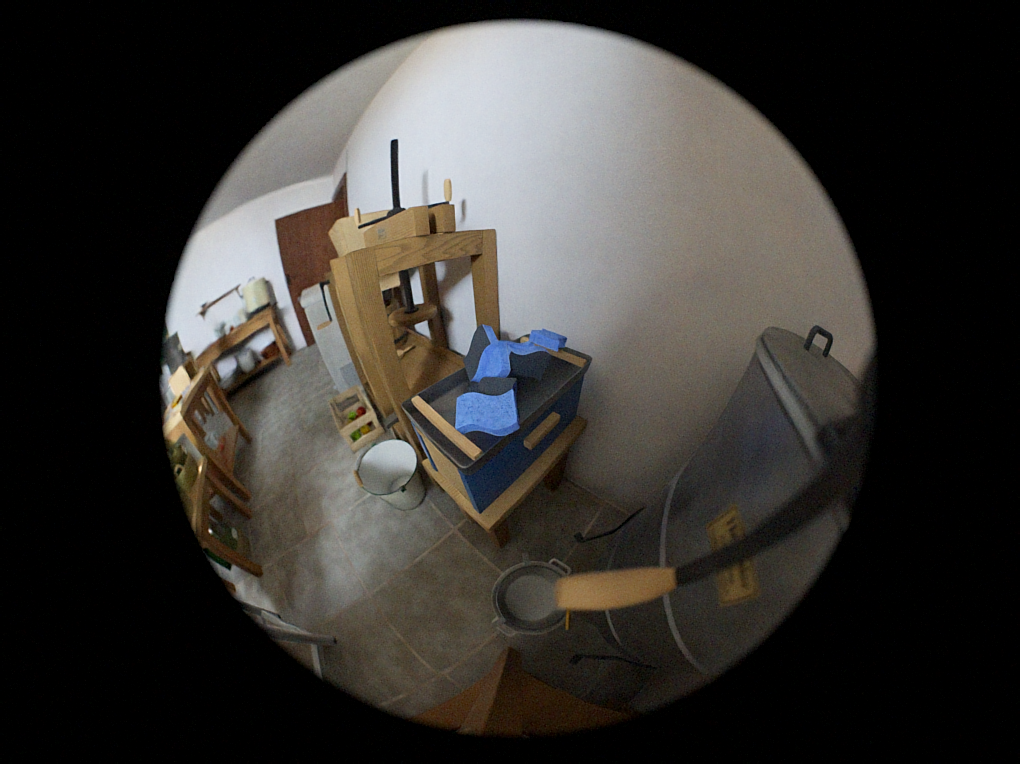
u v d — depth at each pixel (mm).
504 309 816
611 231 450
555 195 481
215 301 948
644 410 620
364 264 408
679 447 579
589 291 572
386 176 888
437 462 537
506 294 774
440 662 350
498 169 525
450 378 566
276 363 2080
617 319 557
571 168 411
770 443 89
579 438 869
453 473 468
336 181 1553
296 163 841
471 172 584
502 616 409
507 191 555
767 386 108
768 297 267
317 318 1103
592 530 829
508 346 542
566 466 1017
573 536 811
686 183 274
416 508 903
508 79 284
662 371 532
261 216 1107
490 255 681
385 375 570
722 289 341
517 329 821
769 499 74
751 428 118
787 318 247
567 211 489
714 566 65
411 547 748
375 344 514
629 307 519
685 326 441
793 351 114
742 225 241
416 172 733
